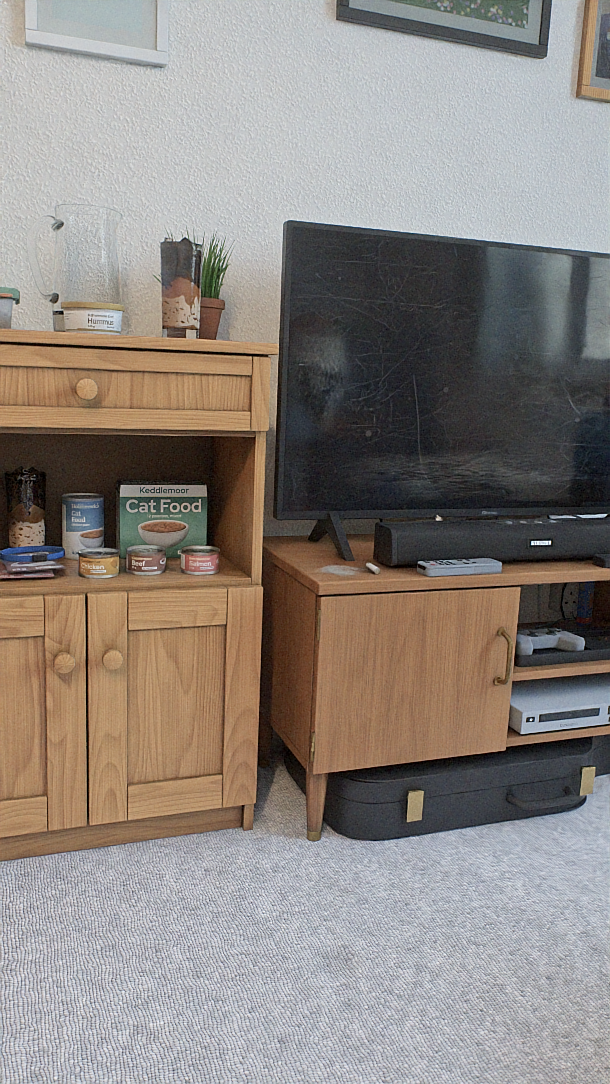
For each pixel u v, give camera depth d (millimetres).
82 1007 1118
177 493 1576
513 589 1525
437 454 1687
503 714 1570
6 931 1259
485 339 1673
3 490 1582
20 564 1408
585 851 1541
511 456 1744
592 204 1913
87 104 1532
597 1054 1076
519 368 1711
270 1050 1060
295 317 1537
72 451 1610
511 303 1677
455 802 1577
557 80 1828
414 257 1591
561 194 1883
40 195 1535
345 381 1593
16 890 1357
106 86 1537
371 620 1440
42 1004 1120
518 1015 1136
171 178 1604
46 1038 1064
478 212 1825
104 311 1344
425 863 1481
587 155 1886
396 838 1557
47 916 1297
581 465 1806
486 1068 1047
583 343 1750
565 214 1895
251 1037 1080
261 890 1385
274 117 1646
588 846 1558
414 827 1557
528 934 1303
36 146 1518
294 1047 1067
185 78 1579
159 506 1572
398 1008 1140
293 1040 1078
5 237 1529
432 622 1481
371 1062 1048
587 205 1910
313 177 1693
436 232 1802
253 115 1632
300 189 1689
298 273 1524
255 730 1505
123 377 1321
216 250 1545
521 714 1607
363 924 1310
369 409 1620
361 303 1574
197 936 1266
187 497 1583
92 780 1422
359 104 1696
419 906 1361
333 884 1409
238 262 1676
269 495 1790
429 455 1681
